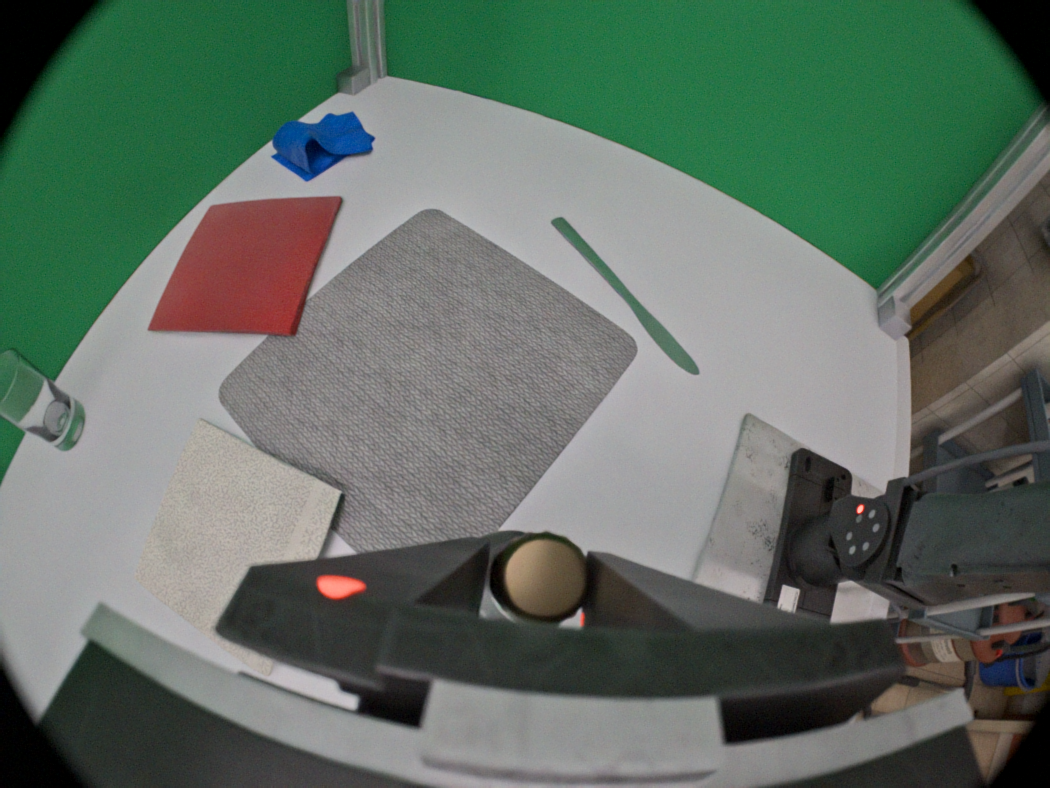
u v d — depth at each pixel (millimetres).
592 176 520
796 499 358
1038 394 546
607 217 490
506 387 385
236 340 375
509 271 436
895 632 1041
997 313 679
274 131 498
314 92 519
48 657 209
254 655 255
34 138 181
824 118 384
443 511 337
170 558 270
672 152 534
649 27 395
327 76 520
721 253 494
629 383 405
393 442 354
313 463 338
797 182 474
